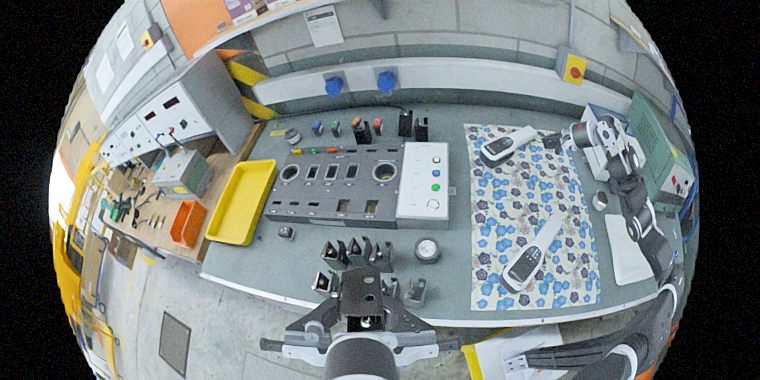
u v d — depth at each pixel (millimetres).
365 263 586
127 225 971
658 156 354
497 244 577
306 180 736
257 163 837
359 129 757
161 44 582
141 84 811
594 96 577
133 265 2009
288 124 988
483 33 596
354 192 680
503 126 770
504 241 576
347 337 178
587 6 309
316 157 779
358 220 638
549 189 618
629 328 185
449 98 856
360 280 304
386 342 184
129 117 715
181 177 762
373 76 779
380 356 158
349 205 662
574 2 325
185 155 829
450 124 814
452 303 531
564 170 637
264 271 659
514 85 685
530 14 472
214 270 690
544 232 504
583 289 455
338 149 778
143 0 276
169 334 1485
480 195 655
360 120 840
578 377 189
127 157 1049
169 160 860
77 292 1295
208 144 1086
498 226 599
